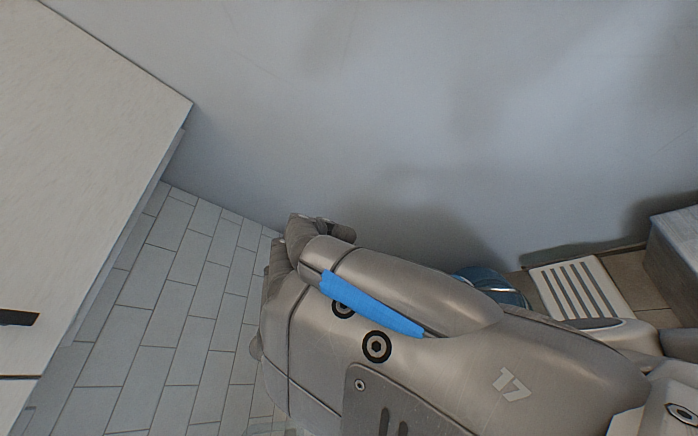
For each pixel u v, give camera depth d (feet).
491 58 1.325
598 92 1.469
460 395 0.179
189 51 1.330
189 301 2.092
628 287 3.126
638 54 1.292
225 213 2.623
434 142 1.816
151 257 2.005
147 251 2.000
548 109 1.570
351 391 0.224
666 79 1.396
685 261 2.002
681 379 0.454
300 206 2.570
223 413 1.989
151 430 1.662
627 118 1.611
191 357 1.965
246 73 1.422
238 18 1.199
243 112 1.640
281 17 1.192
